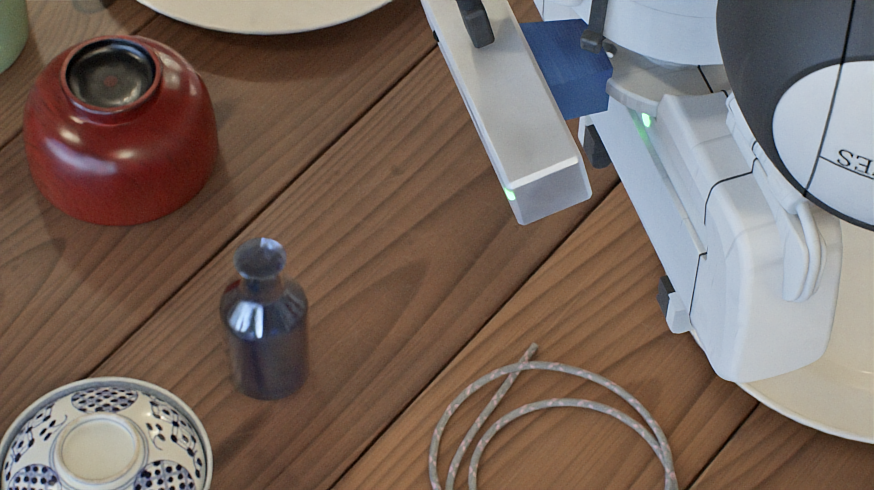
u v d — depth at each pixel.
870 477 1.278
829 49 0.494
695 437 1.291
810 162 0.519
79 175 1.334
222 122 1.418
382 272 1.353
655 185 0.712
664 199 0.707
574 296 1.346
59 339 1.319
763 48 0.511
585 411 1.299
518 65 0.684
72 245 1.359
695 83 0.693
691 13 0.632
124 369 1.308
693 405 1.303
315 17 1.445
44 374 1.305
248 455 1.277
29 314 1.329
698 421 1.297
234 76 1.440
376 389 1.305
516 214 0.678
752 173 0.662
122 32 1.460
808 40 0.498
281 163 1.400
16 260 1.352
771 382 1.290
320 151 1.407
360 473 1.271
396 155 1.406
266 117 1.421
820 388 1.290
